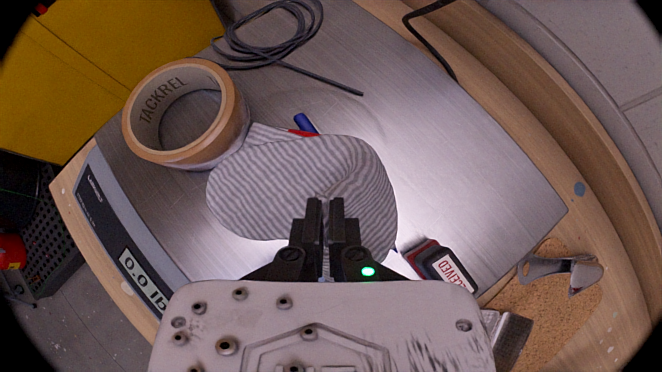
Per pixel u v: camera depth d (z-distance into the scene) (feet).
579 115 0.932
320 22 0.887
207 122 0.842
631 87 0.669
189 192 0.809
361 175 0.635
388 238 0.738
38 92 2.379
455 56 1.215
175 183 0.812
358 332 0.261
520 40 0.952
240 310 0.283
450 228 0.802
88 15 2.116
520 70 1.044
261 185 0.772
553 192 0.820
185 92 0.845
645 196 0.873
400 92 0.861
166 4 2.838
